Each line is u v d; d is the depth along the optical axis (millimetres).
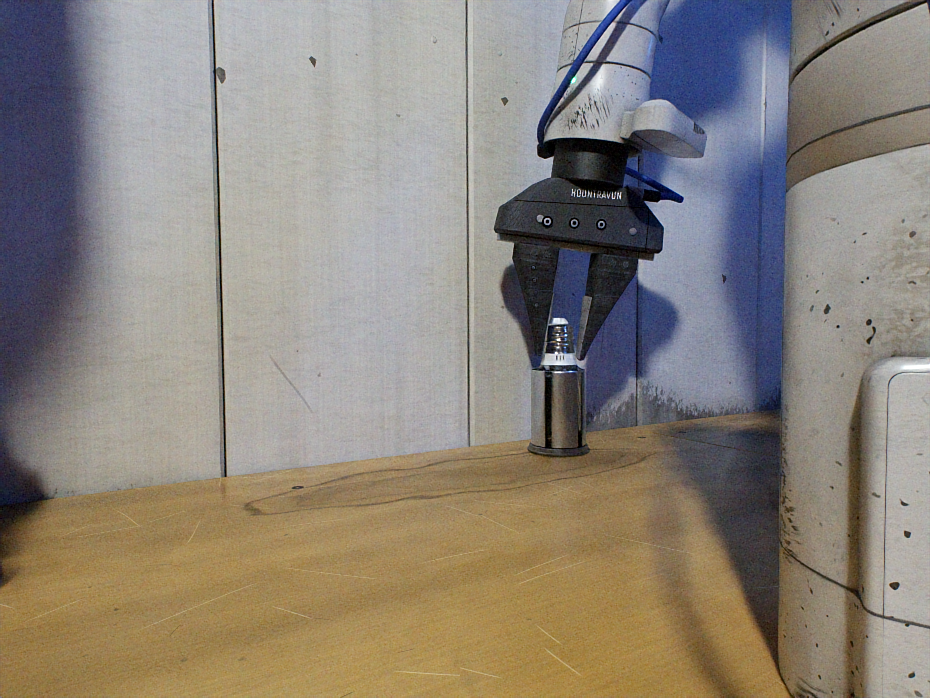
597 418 601
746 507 344
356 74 463
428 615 217
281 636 204
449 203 508
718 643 198
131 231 391
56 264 372
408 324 493
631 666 185
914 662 131
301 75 442
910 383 129
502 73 529
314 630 207
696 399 674
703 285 673
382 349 482
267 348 437
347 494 375
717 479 407
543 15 549
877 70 139
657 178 630
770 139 725
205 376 417
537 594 234
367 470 437
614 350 610
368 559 270
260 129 429
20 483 367
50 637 205
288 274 443
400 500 361
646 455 482
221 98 416
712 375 686
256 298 432
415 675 180
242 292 427
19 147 361
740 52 689
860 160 143
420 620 214
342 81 458
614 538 295
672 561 266
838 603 150
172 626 211
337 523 320
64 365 376
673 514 332
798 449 164
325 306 457
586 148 439
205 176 412
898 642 132
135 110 390
